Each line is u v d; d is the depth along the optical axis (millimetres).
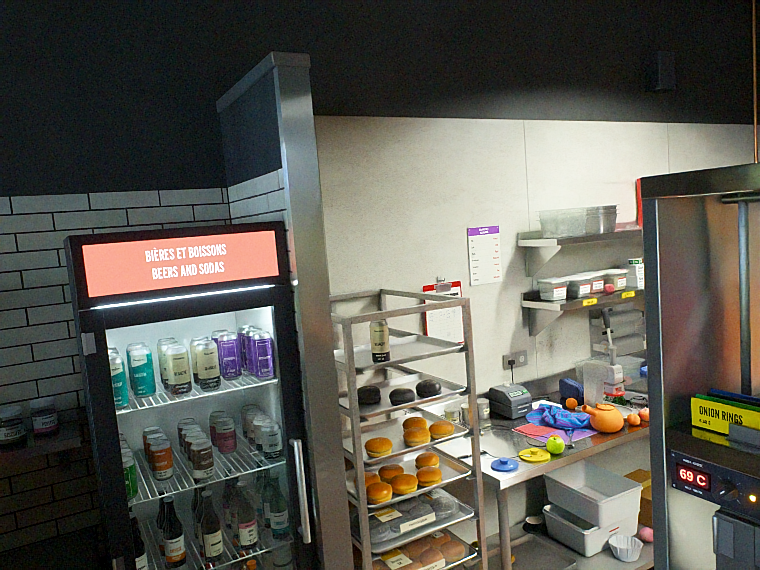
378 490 2102
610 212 3222
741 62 4117
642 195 946
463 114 2972
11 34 2022
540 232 3248
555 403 3148
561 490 3068
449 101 2926
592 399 2984
